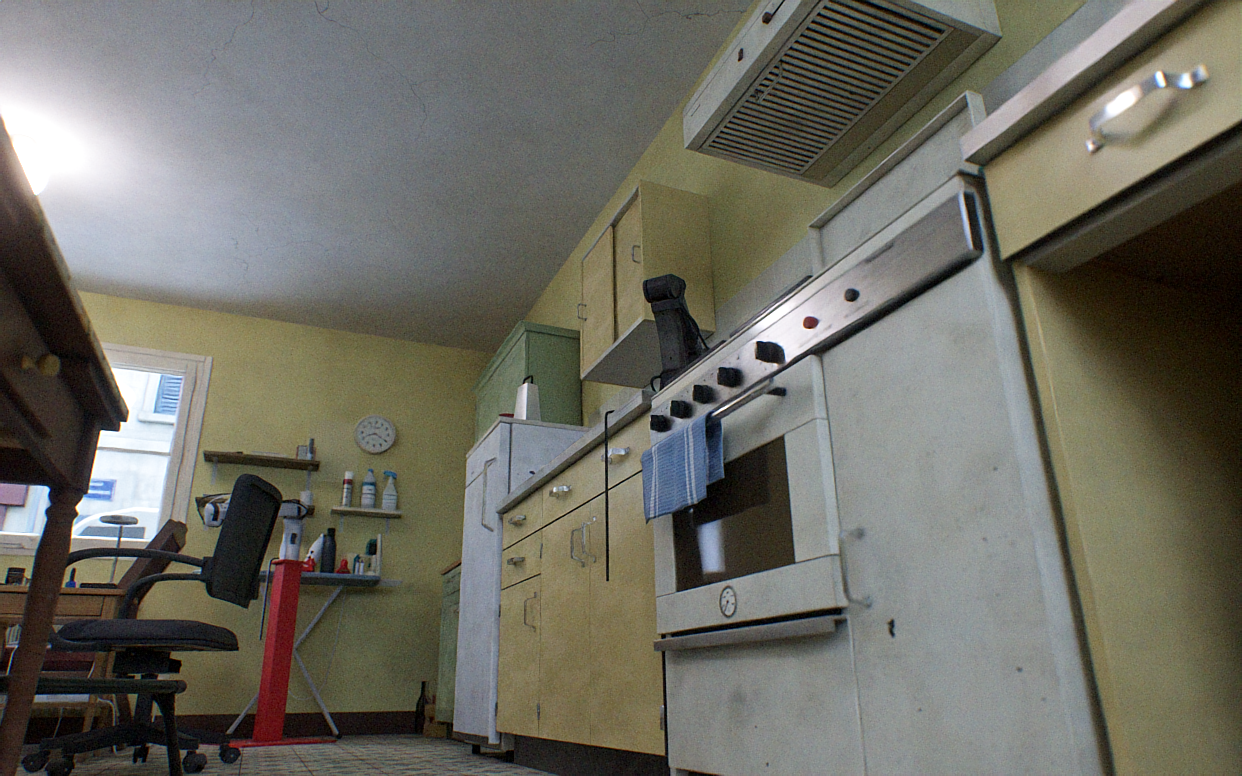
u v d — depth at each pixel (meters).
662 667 1.624
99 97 3.246
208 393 4.886
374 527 5.021
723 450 1.462
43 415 1.119
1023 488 0.883
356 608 4.831
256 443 4.904
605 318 3.029
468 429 5.468
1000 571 0.898
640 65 3.104
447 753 3.139
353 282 4.715
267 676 3.980
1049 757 0.815
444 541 5.164
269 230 4.182
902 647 1.020
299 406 5.074
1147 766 0.769
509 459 3.037
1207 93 0.751
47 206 3.962
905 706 1.004
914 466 1.039
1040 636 0.842
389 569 4.976
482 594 2.986
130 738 2.551
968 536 0.945
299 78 3.155
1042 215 0.906
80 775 2.400
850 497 1.149
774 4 1.744
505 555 2.803
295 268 4.555
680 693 1.536
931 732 0.960
